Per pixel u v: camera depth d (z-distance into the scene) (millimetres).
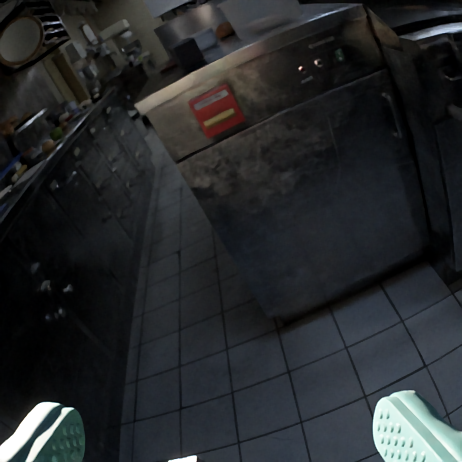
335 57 934
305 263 1263
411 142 1064
